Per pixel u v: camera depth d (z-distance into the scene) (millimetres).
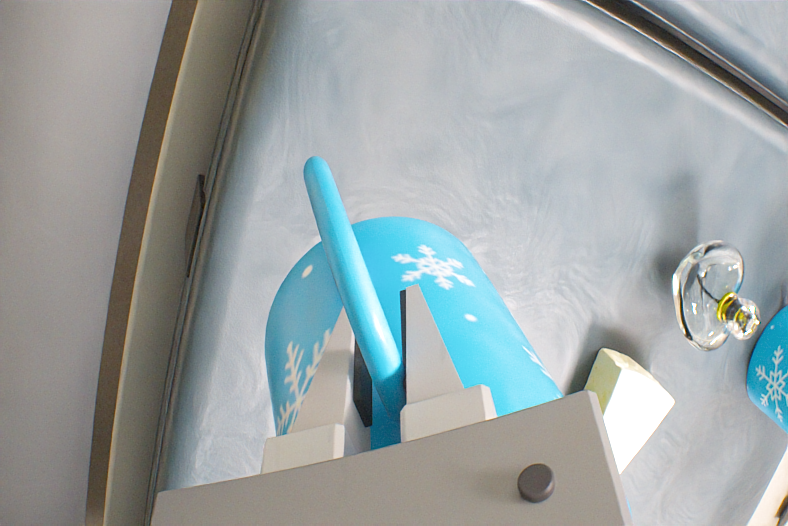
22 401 70
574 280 447
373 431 168
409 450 115
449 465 111
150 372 461
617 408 456
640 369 472
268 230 367
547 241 430
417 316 167
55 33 60
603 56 404
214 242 365
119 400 460
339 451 133
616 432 463
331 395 151
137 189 1045
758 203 492
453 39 370
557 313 451
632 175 438
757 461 608
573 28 393
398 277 217
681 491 570
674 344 502
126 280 1081
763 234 504
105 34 65
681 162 450
